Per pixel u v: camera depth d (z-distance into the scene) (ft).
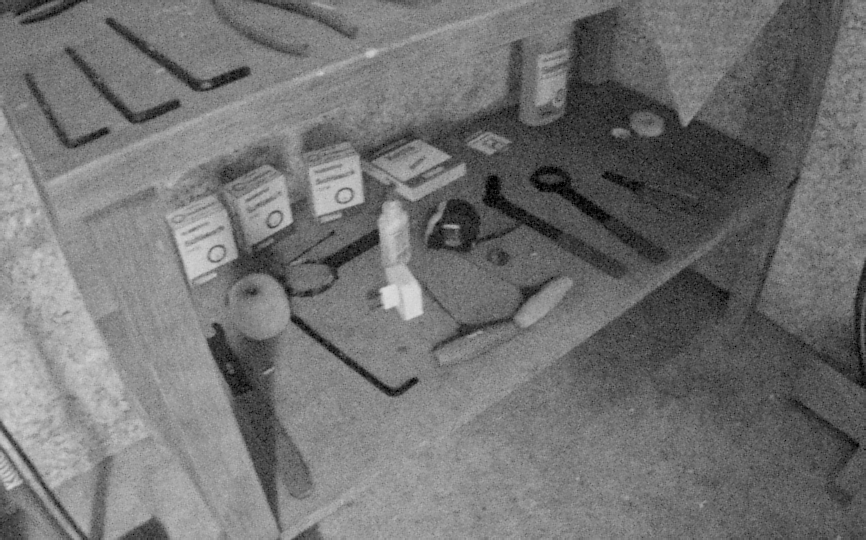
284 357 2.911
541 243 3.416
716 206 3.619
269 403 2.735
